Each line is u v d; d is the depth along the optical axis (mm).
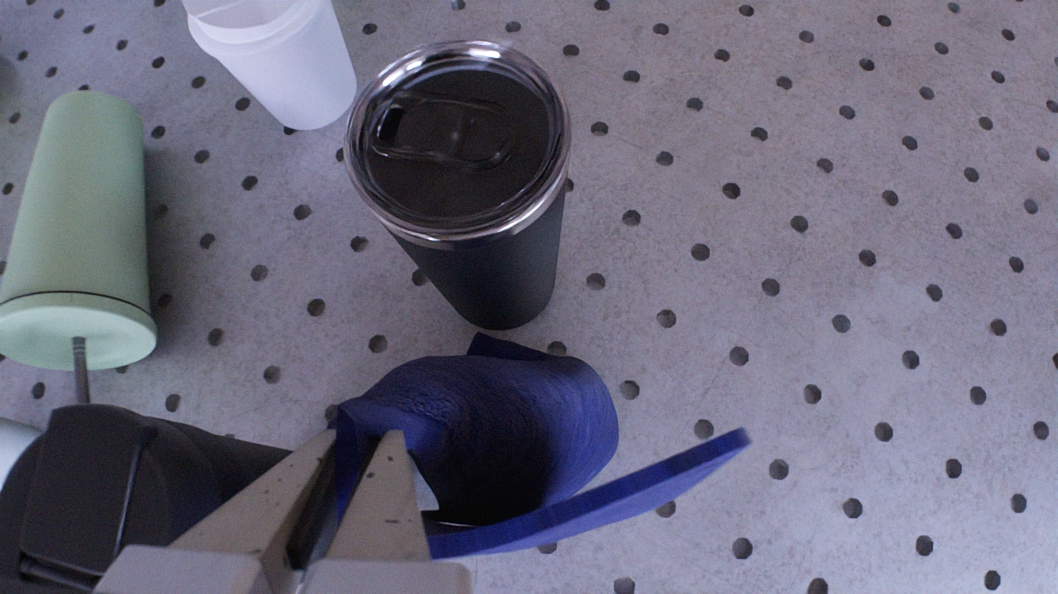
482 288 281
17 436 331
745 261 386
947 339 365
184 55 457
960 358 361
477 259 241
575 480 298
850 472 344
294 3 329
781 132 414
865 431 351
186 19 469
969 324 367
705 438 366
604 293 383
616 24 446
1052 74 424
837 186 400
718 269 385
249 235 405
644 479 112
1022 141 406
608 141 416
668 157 417
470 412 136
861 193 398
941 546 328
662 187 404
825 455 348
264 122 433
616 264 389
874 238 387
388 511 81
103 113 373
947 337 365
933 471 341
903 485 340
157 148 431
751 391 361
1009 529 328
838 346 367
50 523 158
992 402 352
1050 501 331
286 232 405
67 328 322
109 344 352
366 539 75
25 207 330
